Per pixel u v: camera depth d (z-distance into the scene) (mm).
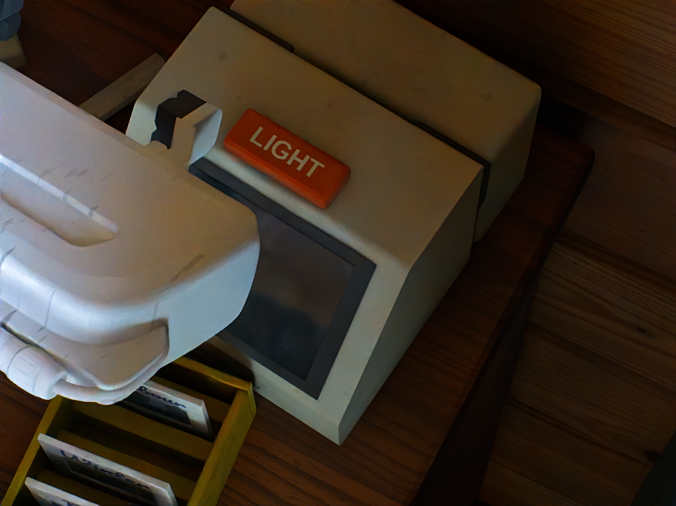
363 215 599
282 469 661
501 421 1153
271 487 659
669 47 650
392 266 594
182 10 735
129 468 607
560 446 1137
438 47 636
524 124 634
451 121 625
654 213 775
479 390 831
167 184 512
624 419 1029
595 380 996
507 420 1144
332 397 632
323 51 636
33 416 671
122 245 487
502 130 623
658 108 693
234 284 508
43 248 478
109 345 475
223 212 508
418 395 671
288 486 659
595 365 977
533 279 699
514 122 625
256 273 623
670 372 930
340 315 613
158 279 480
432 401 670
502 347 843
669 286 842
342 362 622
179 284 482
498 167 635
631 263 846
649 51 659
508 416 1136
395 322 623
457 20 712
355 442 664
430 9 716
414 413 668
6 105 524
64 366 468
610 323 912
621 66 679
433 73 632
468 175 604
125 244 488
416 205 600
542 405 1081
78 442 644
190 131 551
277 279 619
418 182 603
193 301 492
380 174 605
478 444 1001
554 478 1206
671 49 650
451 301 685
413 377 674
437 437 665
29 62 727
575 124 739
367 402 664
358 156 607
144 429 645
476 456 1033
